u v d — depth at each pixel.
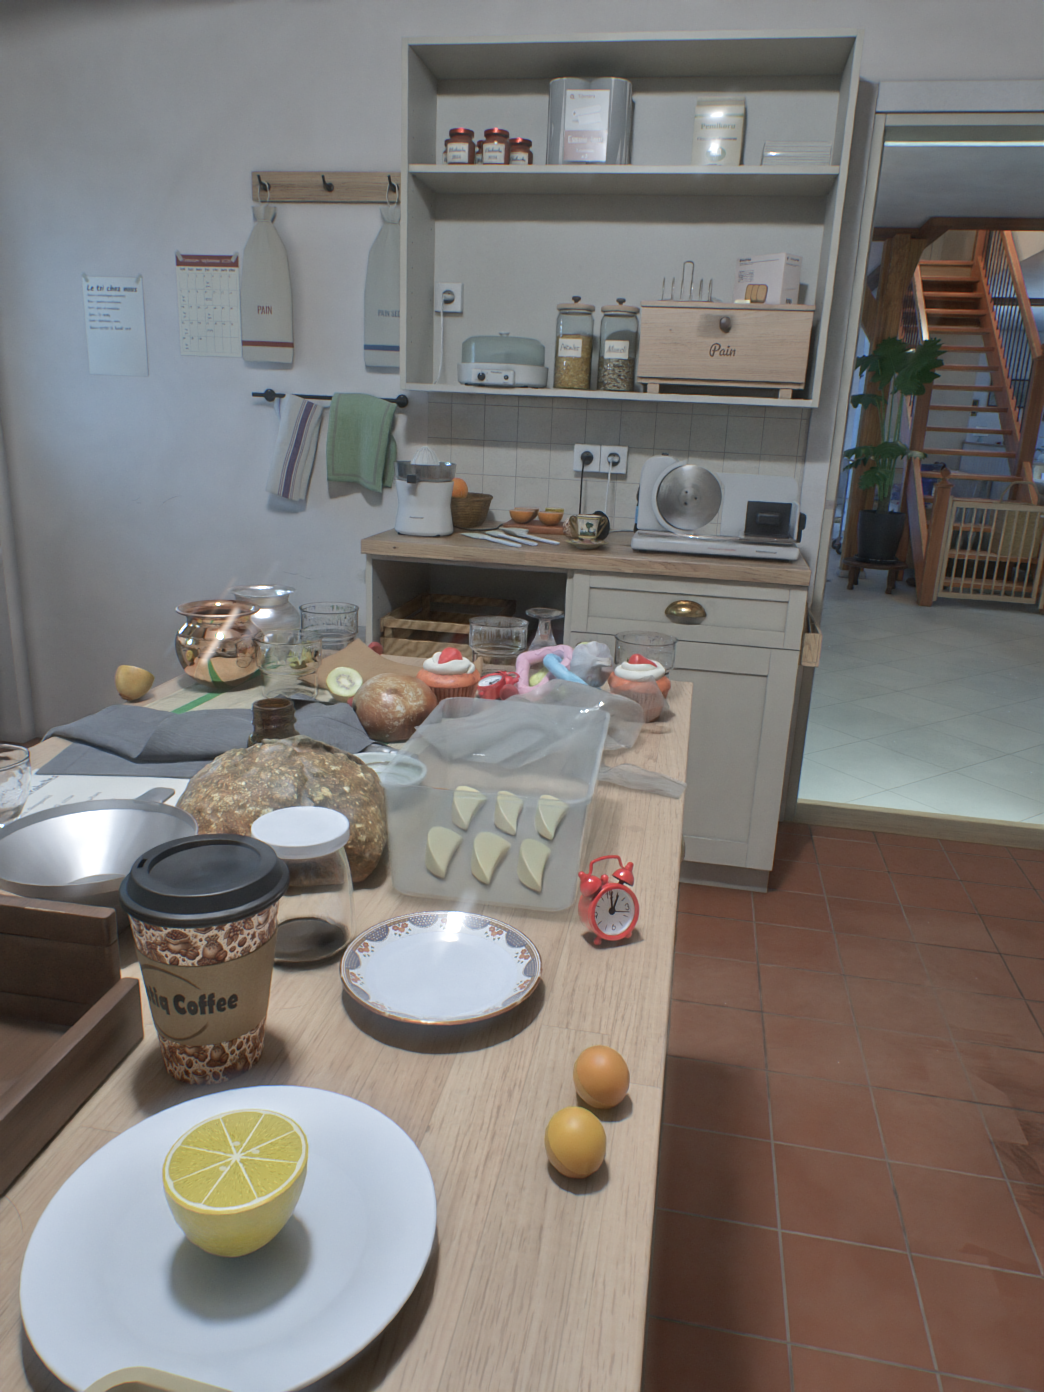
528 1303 0.393
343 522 3.130
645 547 2.456
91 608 3.386
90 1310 0.368
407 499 2.569
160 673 3.406
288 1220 0.419
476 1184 0.452
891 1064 1.960
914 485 7.640
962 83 2.488
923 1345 1.363
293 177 2.848
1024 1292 1.454
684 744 1.071
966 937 2.464
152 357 3.096
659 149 2.650
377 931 0.631
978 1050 2.017
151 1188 0.430
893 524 7.346
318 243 2.905
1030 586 6.959
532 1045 0.552
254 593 1.327
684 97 2.605
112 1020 0.509
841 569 8.194
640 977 0.624
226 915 0.468
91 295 3.076
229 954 0.482
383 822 0.738
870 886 2.713
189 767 0.935
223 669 1.158
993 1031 2.083
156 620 3.352
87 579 3.358
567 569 2.454
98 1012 0.503
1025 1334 1.386
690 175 2.443
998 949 2.413
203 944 0.473
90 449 3.222
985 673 5.151
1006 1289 1.458
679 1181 1.635
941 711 4.423
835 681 4.855
